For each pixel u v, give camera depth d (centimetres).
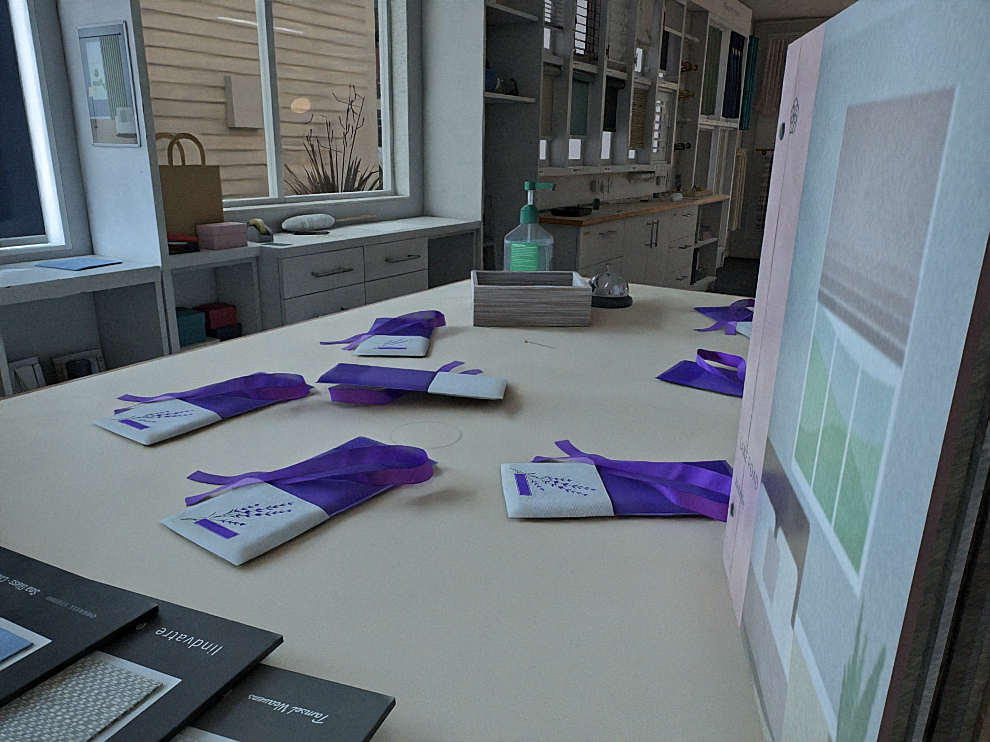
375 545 48.1
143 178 183.9
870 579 21.5
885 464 20.9
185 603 41.7
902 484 19.7
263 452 62.1
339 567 45.5
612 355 93.0
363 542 48.4
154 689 33.0
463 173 313.6
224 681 33.4
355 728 30.9
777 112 753.4
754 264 762.0
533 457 62.1
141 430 64.1
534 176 351.2
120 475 57.3
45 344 197.0
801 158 33.5
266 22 250.3
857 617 22.3
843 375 25.3
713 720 33.9
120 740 30.1
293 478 55.7
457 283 139.1
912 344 19.6
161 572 44.6
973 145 17.0
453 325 106.8
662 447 64.7
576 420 70.7
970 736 20.7
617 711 34.3
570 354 93.1
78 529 49.3
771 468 35.2
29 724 31.1
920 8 20.7
